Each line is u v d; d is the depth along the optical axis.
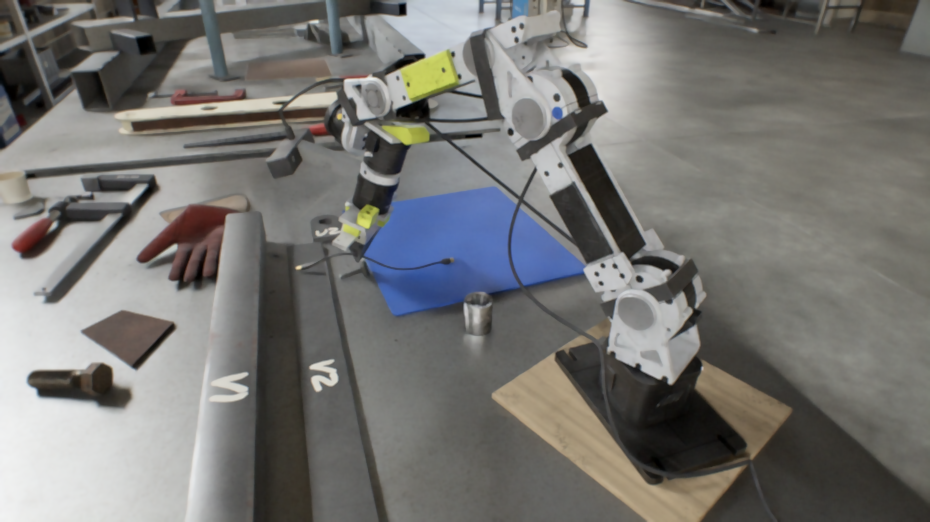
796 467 0.591
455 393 0.680
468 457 0.599
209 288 0.870
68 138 1.468
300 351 0.729
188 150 1.398
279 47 2.578
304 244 0.973
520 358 0.737
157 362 0.722
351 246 0.836
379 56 2.358
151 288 0.869
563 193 0.571
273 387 0.686
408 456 0.599
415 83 0.646
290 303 0.838
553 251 0.972
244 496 0.487
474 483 0.571
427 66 0.624
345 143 0.784
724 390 0.677
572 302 0.848
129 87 1.929
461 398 0.673
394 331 0.783
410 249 0.973
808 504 0.553
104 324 0.780
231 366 0.629
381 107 0.694
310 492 0.549
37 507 0.541
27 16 4.165
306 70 2.166
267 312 0.818
